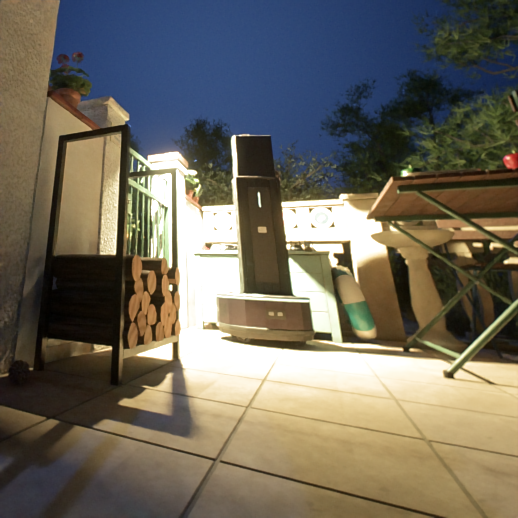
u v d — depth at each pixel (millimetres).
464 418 853
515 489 536
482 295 2308
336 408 883
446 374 1296
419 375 1321
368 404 930
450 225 2399
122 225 1143
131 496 470
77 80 1682
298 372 1273
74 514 428
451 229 2469
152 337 1212
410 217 2064
